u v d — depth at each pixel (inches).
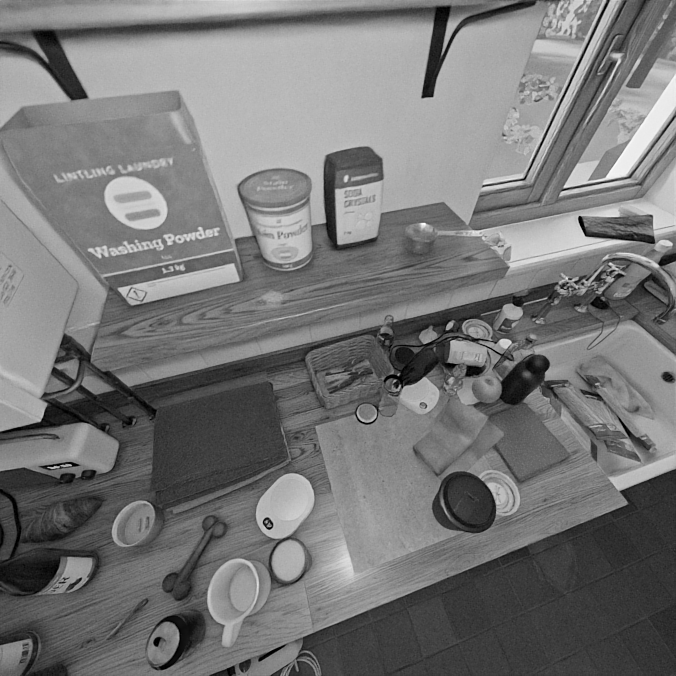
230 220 22.03
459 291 36.58
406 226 23.75
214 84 16.15
